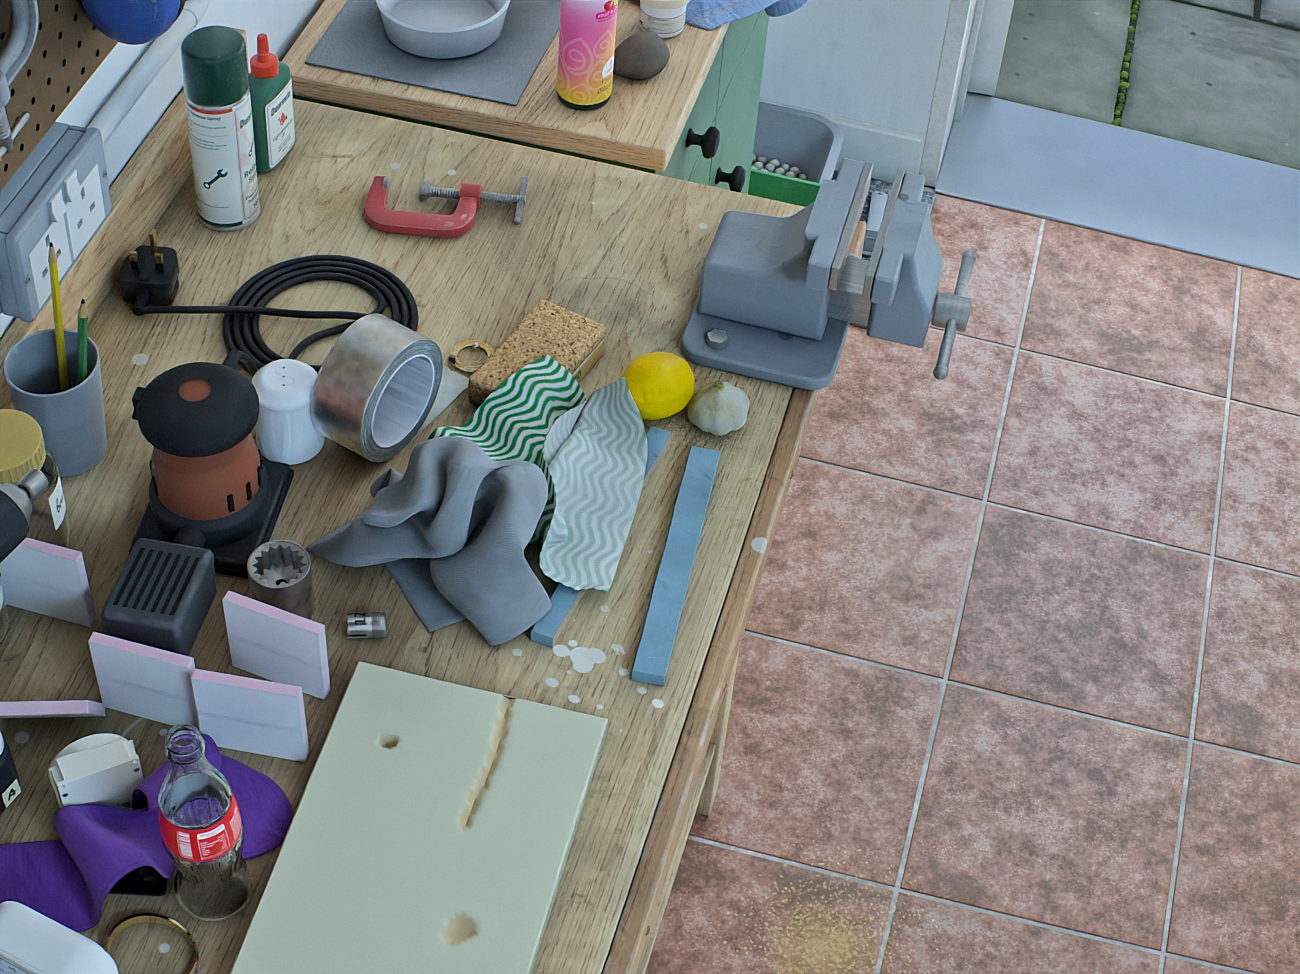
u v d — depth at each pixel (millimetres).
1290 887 2422
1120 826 2471
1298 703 2618
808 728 2546
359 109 1999
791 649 2630
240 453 1475
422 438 1622
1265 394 3016
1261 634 2695
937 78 3142
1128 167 3365
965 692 2600
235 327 1686
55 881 1320
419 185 1836
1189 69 3588
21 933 1195
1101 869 2427
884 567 2735
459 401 1653
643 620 1511
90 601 1459
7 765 1336
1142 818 2481
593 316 1731
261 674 1450
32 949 1189
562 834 1359
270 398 1545
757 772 2496
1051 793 2500
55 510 1479
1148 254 3220
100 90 1643
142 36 1500
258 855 1349
